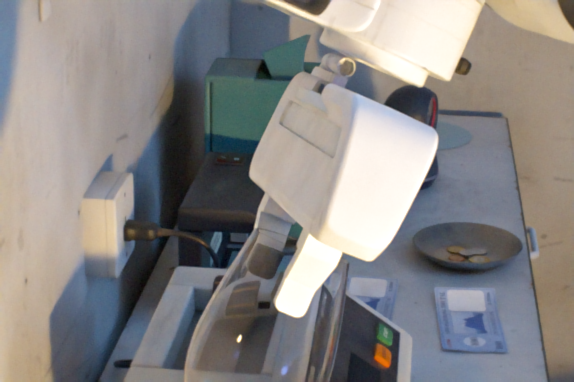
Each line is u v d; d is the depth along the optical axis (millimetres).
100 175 1415
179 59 1863
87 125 1359
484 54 2323
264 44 2356
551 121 2350
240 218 1480
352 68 809
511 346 1489
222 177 1577
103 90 1421
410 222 1843
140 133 1625
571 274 2440
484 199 1933
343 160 667
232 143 1712
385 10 716
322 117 743
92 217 1357
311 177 716
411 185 676
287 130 801
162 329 1231
